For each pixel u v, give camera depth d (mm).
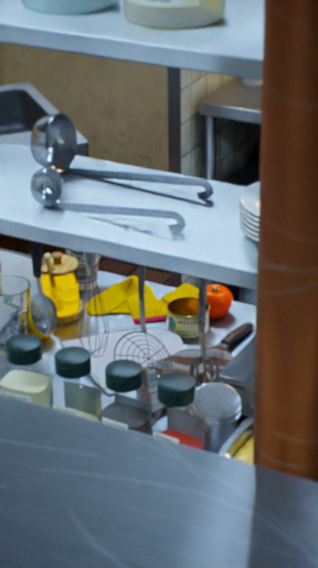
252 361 2494
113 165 2305
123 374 2234
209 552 402
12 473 440
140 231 2062
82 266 2907
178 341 2695
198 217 2106
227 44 1847
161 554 402
